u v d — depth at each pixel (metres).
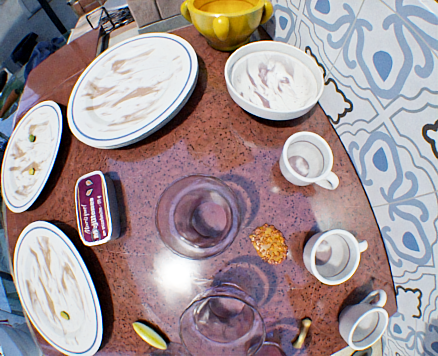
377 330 0.145
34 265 0.227
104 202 0.238
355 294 0.204
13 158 0.294
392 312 0.183
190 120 0.296
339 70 0.215
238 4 0.309
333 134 0.276
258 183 0.261
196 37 0.359
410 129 0.141
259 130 0.284
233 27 0.263
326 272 0.198
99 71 0.313
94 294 0.202
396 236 0.193
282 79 0.297
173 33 0.371
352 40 0.168
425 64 0.095
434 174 0.122
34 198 0.249
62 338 0.176
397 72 0.131
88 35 0.419
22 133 0.309
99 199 0.239
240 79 0.288
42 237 0.232
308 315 0.203
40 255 0.233
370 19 0.128
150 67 0.314
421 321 0.127
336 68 0.219
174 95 0.272
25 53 1.307
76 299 0.212
